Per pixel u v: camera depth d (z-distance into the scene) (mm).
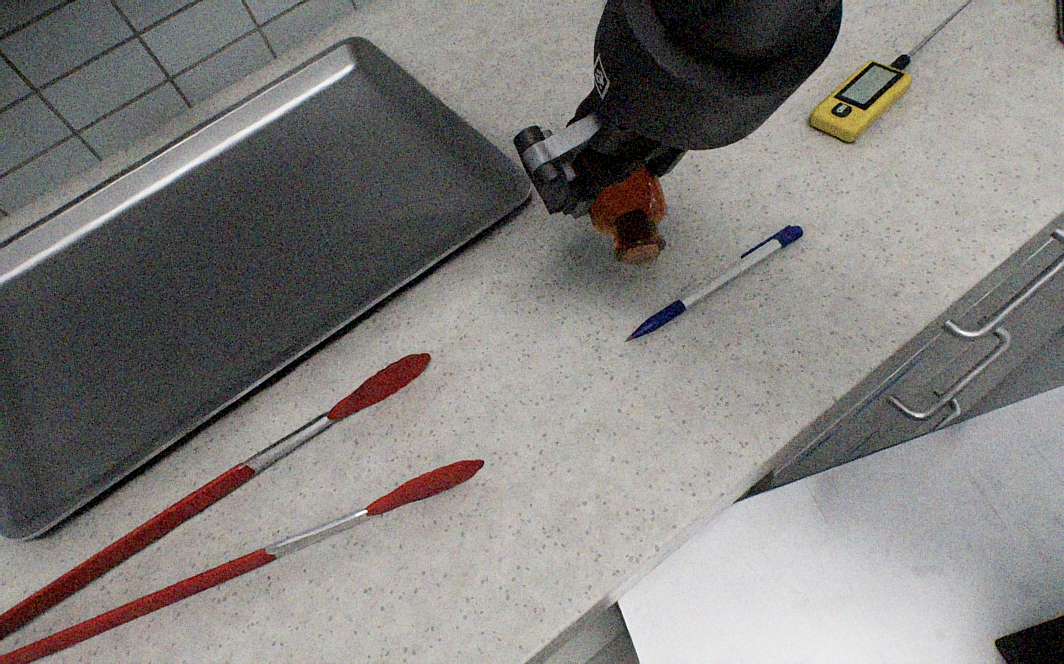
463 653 383
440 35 699
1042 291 817
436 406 470
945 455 429
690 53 225
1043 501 405
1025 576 386
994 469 419
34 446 517
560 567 397
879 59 561
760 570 415
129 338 557
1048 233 475
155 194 649
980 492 414
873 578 401
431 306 517
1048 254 680
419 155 606
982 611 382
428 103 605
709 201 517
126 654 421
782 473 592
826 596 401
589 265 508
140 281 590
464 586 402
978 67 535
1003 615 379
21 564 468
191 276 581
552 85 624
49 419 529
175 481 479
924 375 702
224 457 482
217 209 621
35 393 546
